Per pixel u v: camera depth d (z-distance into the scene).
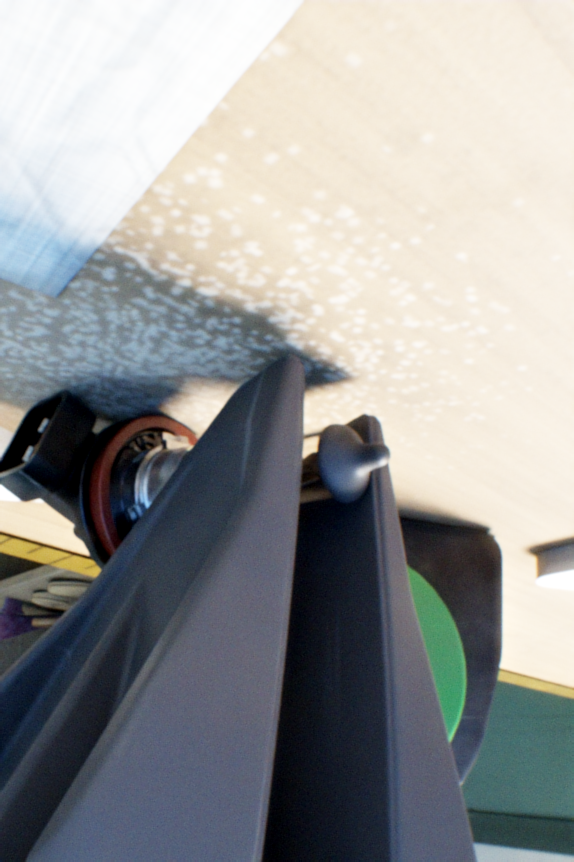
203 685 0.065
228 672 0.067
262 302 0.089
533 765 0.711
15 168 0.071
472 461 0.124
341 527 0.098
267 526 0.078
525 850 0.690
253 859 0.061
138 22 0.053
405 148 0.062
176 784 0.060
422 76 0.055
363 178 0.067
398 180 0.066
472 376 0.098
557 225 0.068
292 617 0.100
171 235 0.079
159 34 0.054
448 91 0.055
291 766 0.089
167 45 0.055
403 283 0.081
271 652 0.072
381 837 0.074
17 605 1.378
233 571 0.073
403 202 0.069
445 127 0.059
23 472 0.111
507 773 0.735
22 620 1.369
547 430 0.109
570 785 0.670
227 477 0.091
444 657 0.141
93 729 0.083
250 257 0.081
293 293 0.087
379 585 0.088
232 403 0.101
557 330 0.084
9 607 1.370
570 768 0.676
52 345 0.106
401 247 0.075
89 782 0.056
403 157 0.063
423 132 0.060
